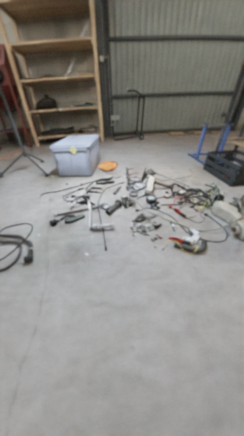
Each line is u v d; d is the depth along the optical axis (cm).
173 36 222.6
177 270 63.9
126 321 49.9
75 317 51.5
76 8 188.7
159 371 39.8
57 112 274.1
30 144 261.1
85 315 51.9
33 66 233.2
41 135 269.5
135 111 285.2
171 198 108.9
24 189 131.4
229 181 118.6
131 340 45.7
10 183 143.2
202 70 252.0
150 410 34.2
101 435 31.5
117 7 203.5
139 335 46.6
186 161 168.3
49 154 216.9
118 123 295.6
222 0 202.1
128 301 55.0
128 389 37.4
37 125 284.6
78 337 46.9
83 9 192.2
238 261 65.6
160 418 33.1
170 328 47.7
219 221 87.1
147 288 58.5
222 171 124.6
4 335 47.7
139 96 252.4
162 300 54.7
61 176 147.5
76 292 58.5
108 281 61.5
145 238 79.4
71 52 226.5
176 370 39.7
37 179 147.3
